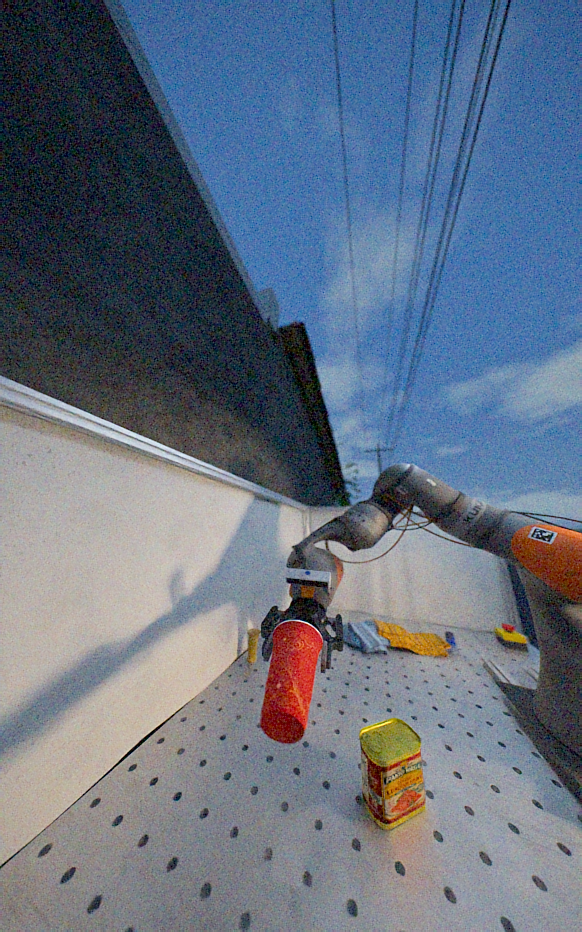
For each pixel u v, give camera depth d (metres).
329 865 0.256
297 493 1.711
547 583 0.447
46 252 0.400
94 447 0.358
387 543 1.166
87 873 0.244
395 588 1.090
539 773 0.367
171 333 0.655
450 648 0.754
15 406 0.270
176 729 0.423
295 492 1.666
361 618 1.027
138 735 0.396
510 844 0.280
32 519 0.286
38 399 0.279
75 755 0.310
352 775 0.354
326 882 0.244
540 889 0.245
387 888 0.241
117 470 0.388
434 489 0.563
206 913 0.221
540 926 0.221
